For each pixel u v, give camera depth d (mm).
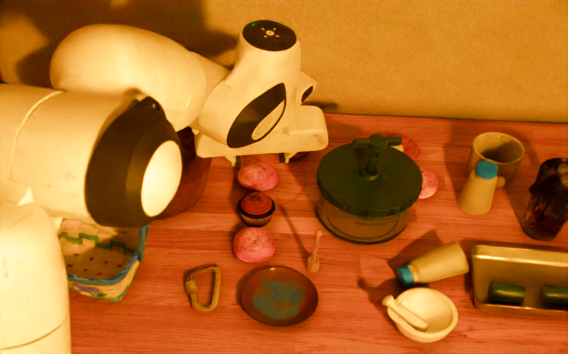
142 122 626
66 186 613
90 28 692
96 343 1235
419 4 1463
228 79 996
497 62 1565
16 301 599
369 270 1366
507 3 1459
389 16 1485
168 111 747
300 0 1461
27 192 617
